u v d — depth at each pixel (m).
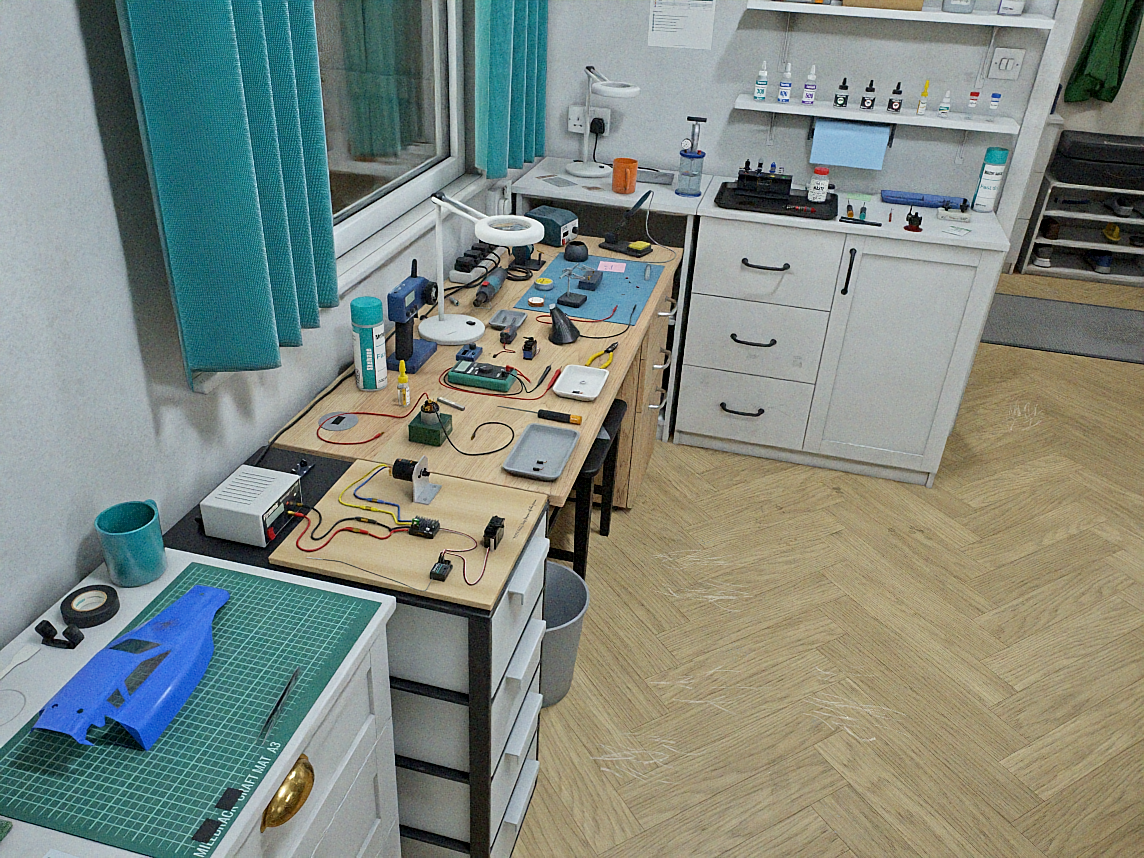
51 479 1.228
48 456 1.216
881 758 2.066
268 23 1.290
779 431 3.076
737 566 2.640
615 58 3.046
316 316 1.519
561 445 1.747
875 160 2.873
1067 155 4.696
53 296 1.178
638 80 3.061
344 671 1.164
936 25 2.772
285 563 1.390
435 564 1.376
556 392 1.908
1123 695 2.278
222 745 1.054
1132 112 4.828
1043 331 4.282
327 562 1.389
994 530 2.865
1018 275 4.969
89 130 1.192
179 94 1.185
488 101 2.299
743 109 3.021
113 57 1.212
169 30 1.149
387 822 1.463
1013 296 4.668
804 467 3.134
